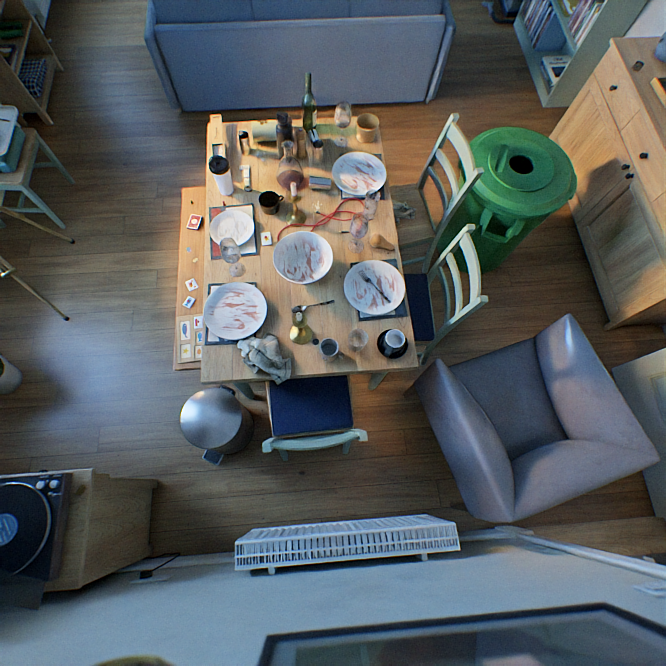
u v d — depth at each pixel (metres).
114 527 1.698
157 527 2.132
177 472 2.229
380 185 1.960
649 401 2.196
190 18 2.574
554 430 1.873
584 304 2.627
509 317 2.586
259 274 1.811
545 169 2.057
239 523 2.145
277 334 1.713
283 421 1.852
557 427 1.883
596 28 2.668
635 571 1.210
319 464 2.255
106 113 3.135
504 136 2.143
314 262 1.825
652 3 2.521
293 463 2.255
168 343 2.489
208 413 1.899
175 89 2.888
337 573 1.515
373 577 1.410
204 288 1.783
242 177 1.998
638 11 2.586
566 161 2.090
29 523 1.377
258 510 2.168
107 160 2.976
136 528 1.901
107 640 1.000
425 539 1.592
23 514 1.387
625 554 2.120
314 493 2.202
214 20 2.595
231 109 3.170
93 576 1.519
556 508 2.195
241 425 1.953
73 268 2.660
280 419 1.854
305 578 1.477
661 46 2.194
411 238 2.242
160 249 2.720
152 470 2.231
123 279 2.638
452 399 1.671
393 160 3.018
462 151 1.946
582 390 1.742
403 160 3.020
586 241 2.643
